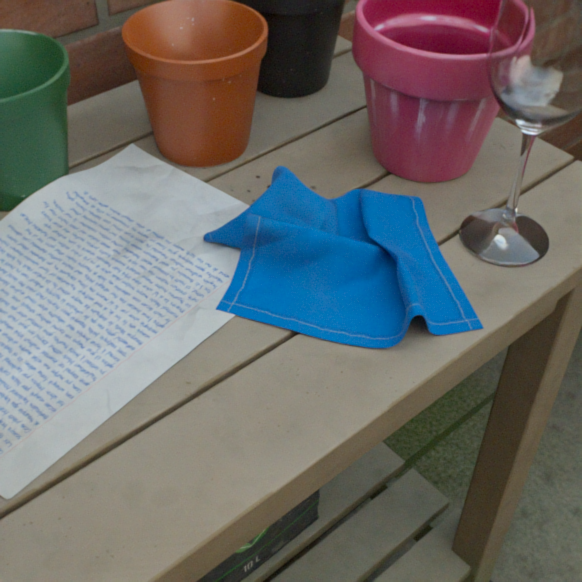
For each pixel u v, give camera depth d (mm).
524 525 1322
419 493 1105
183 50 725
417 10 705
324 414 517
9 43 661
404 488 1110
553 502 1354
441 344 562
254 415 516
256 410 519
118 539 453
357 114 774
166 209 664
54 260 617
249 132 720
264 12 726
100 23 776
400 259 577
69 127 751
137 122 758
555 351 750
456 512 1085
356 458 601
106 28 783
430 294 593
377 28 691
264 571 1021
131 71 827
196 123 669
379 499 1097
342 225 638
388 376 541
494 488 912
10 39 659
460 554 1034
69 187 670
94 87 807
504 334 589
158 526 459
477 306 590
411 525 1070
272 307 583
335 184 693
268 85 787
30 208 651
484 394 1516
